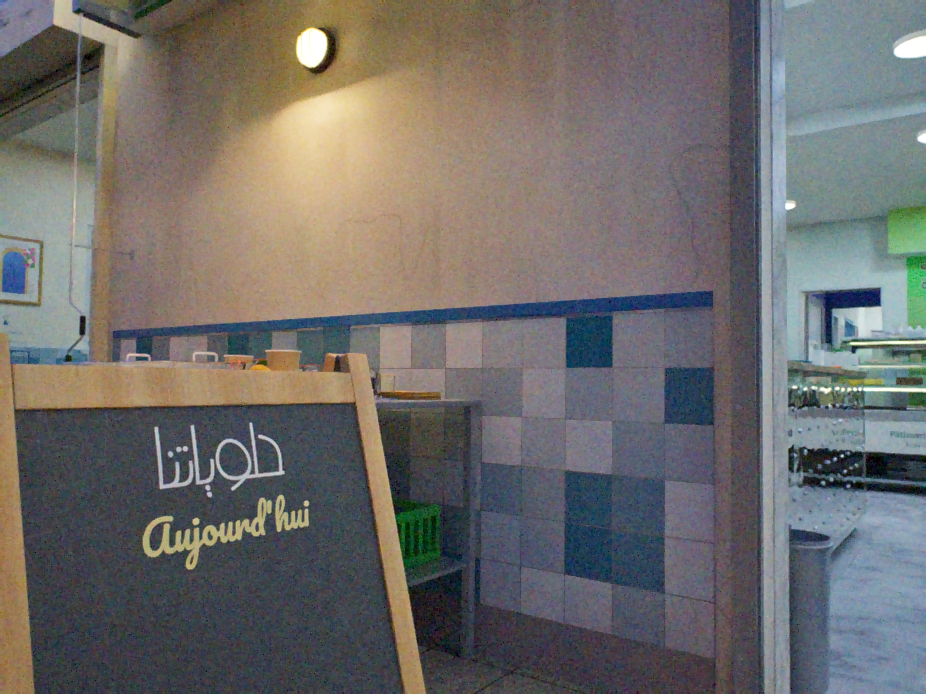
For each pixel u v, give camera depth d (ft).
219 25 10.540
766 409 5.863
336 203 8.871
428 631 7.683
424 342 7.898
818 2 12.286
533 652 6.904
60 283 22.552
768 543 5.844
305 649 2.746
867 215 29.522
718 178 6.063
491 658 7.189
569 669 6.668
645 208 6.443
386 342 8.238
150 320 11.317
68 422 2.281
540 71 7.173
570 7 6.999
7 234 21.351
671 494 6.166
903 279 29.132
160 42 11.502
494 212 7.434
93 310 11.976
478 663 7.058
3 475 2.078
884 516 15.452
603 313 6.623
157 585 2.362
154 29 11.333
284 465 2.910
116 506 2.328
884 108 17.587
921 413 18.488
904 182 24.737
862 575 10.557
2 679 1.940
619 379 6.500
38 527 2.128
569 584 6.710
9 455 2.106
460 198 7.710
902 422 18.752
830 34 14.444
